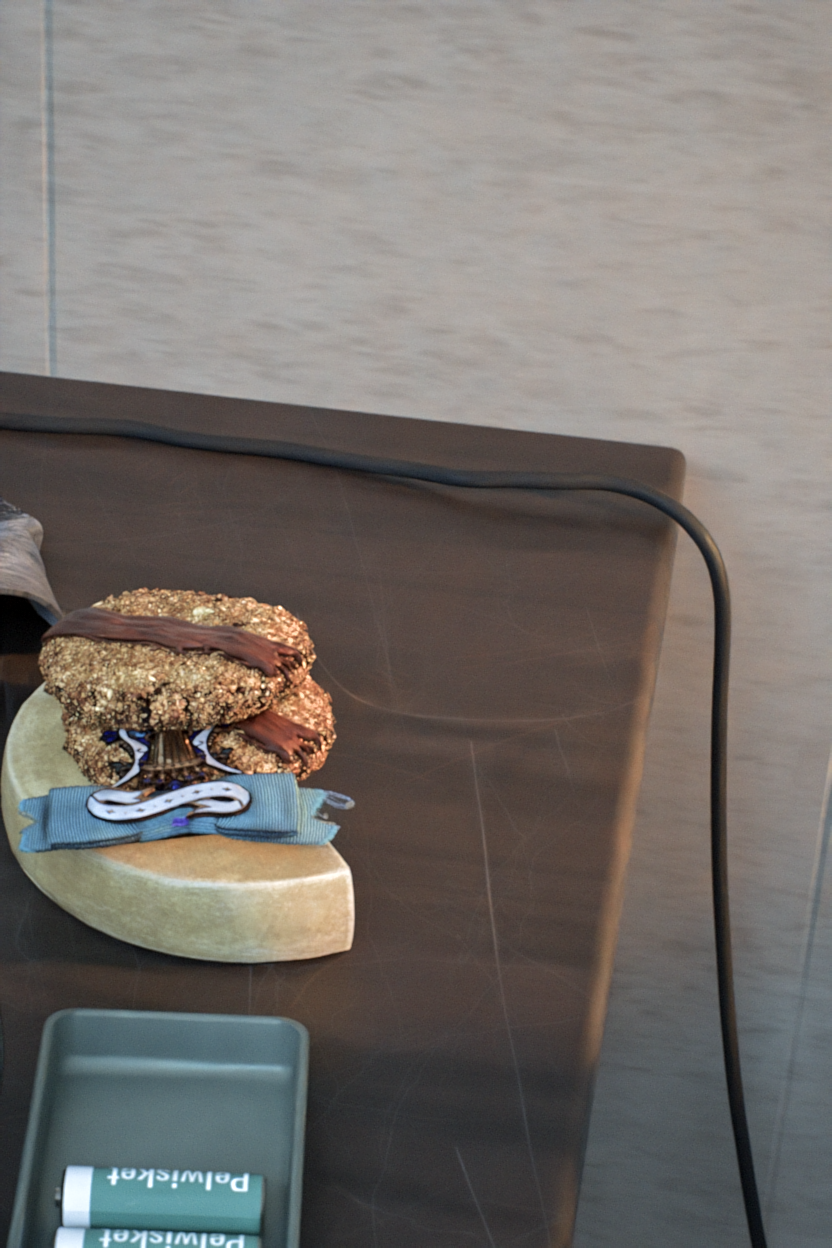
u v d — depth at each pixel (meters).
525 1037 0.839
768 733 1.204
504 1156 0.799
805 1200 1.325
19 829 0.879
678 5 1.056
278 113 1.098
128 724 0.867
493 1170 0.794
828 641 1.178
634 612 1.022
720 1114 1.307
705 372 1.127
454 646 1.000
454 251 1.116
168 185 1.119
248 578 1.028
